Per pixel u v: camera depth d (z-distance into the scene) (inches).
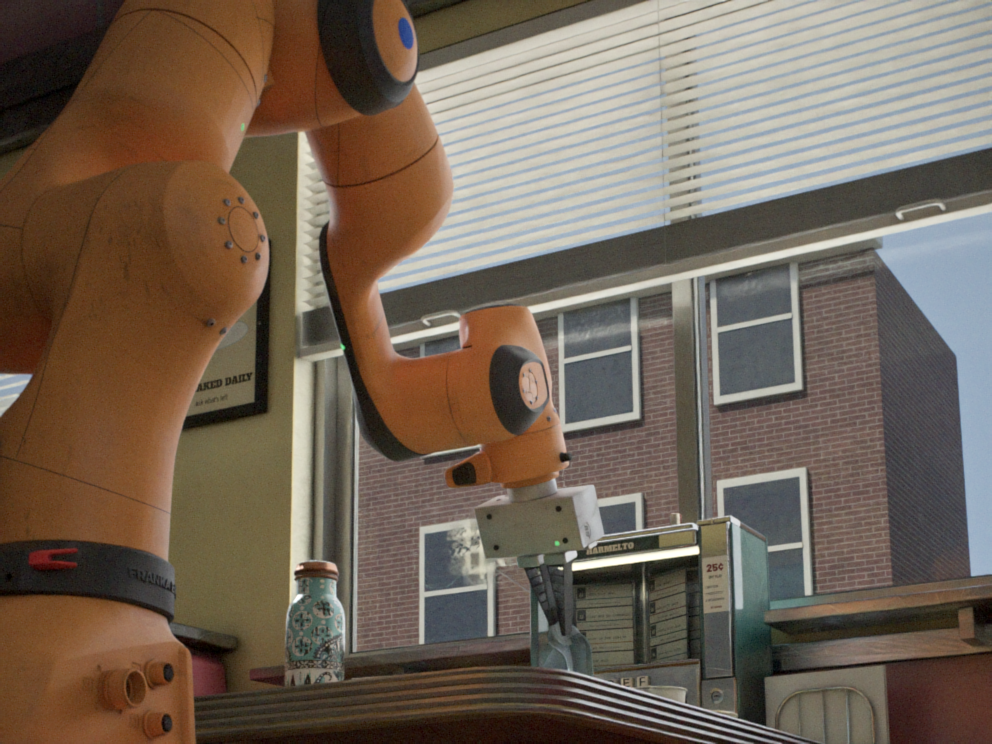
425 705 43.45
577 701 44.01
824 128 88.23
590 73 95.89
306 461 102.31
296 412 101.86
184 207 35.07
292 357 102.35
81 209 35.74
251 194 106.41
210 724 46.89
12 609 33.40
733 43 91.42
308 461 102.51
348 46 44.38
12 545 34.60
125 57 39.46
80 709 32.57
